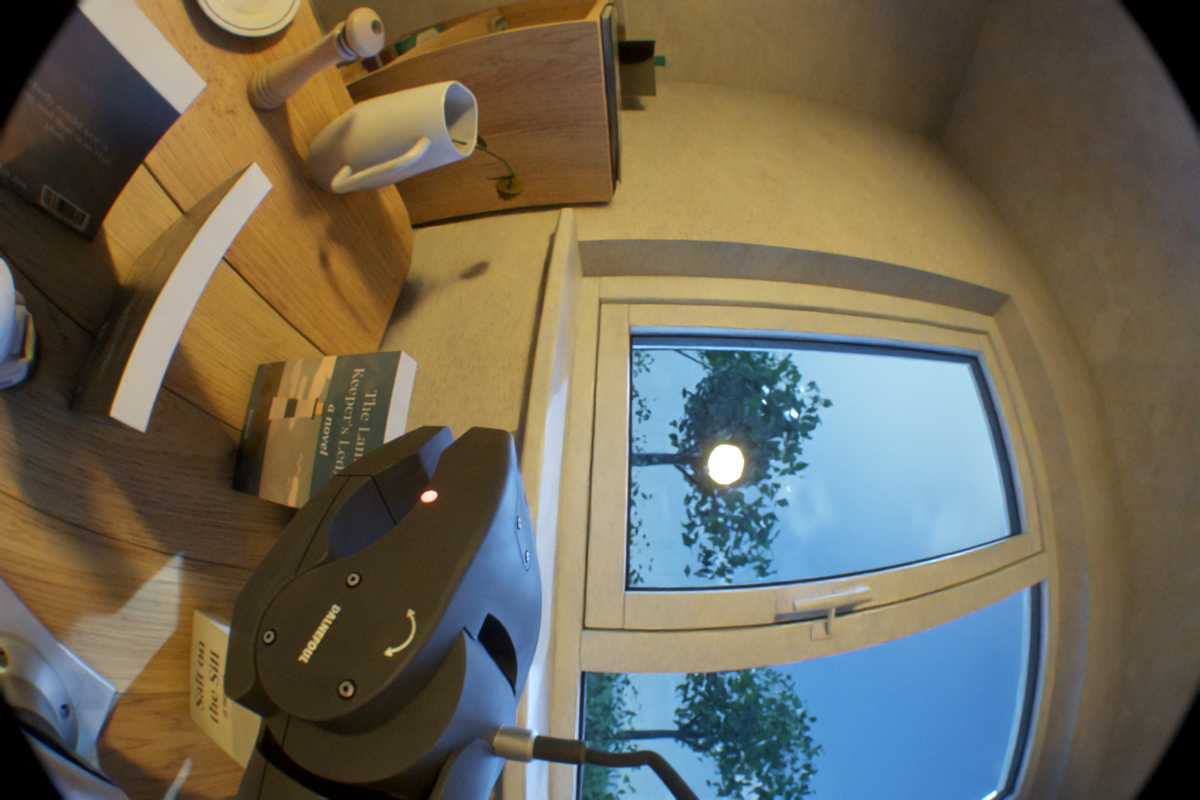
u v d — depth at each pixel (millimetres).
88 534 72
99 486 90
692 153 684
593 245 584
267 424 246
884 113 819
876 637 365
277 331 291
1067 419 355
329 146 268
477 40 319
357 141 267
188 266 78
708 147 696
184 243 78
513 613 106
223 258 208
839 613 415
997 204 631
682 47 796
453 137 348
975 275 512
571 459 513
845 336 582
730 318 605
